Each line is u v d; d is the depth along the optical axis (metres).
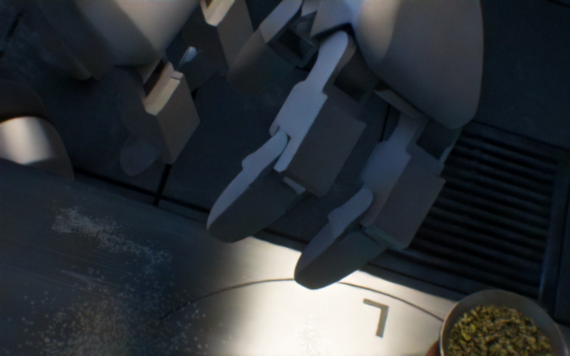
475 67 0.585
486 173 2.022
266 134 1.985
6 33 2.009
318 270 0.597
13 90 1.077
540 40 2.184
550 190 2.017
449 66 0.568
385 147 0.585
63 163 1.070
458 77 0.573
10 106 1.057
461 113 0.575
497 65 2.138
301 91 0.549
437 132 0.581
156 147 0.625
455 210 1.975
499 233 1.958
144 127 0.617
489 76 2.122
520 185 2.024
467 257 1.924
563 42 2.190
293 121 0.545
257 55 0.635
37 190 0.919
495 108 2.088
